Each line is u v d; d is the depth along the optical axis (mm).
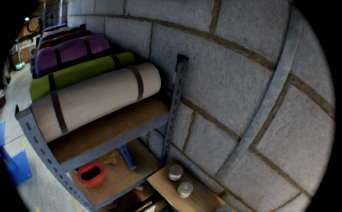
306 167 247
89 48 554
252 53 291
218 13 306
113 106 425
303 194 253
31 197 1215
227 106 398
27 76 3709
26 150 1772
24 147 1797
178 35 426
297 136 261
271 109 301
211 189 570
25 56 4341
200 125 498
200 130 506
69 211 1326
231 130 414
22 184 1286
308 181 241
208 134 486
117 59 537
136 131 453
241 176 433
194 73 441
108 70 515
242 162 416
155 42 508
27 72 3949
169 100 568
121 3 560
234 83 358
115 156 734
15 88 3078
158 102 552
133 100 475
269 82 286
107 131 416
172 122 570
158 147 757
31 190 1300
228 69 356
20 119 178
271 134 320
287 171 298
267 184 360
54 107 300
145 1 457
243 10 257
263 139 342
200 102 465
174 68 491
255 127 349
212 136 476
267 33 242
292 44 206
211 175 542
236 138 409
